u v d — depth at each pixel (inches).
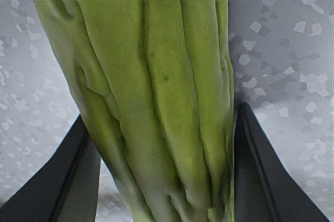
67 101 5.54
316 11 3.80
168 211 3.92
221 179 3.93
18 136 6.38
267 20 3.99
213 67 3.09
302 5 3.80
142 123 3.13
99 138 3.44
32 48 5.07
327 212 5.63
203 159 3.58
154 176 3.55
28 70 5.34
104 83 2.96
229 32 4.19
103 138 3.40
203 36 2.86
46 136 6.19
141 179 3.63
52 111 5.76
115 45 2.65
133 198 4.04
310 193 5.46
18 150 6.64
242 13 4.01
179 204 3.81
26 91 5.63
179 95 3.00
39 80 5.41
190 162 3.47
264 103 4.67
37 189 3.35
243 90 4.63
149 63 2.81
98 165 4.58
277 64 4.29
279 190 3.47
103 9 2.50
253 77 4.48
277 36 4.08
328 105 4.46
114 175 3.89
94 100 3.12
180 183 3.66
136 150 3.35
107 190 6.72
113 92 2.96
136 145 3.31
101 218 7.37
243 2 3.93
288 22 3.95
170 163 3.52
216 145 3.56
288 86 4.43
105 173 6.42
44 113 5.84
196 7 2.72
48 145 6.33
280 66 4.29
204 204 3.92
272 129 4.90
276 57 4.24
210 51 2.98
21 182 7.28
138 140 3.26
